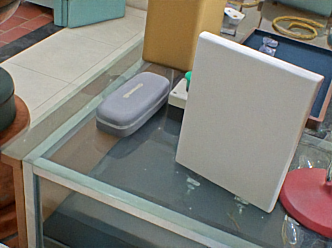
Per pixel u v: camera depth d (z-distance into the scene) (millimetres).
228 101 533
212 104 550
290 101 484
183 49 843
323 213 559
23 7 3373
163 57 868
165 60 869
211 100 548
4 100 1293
